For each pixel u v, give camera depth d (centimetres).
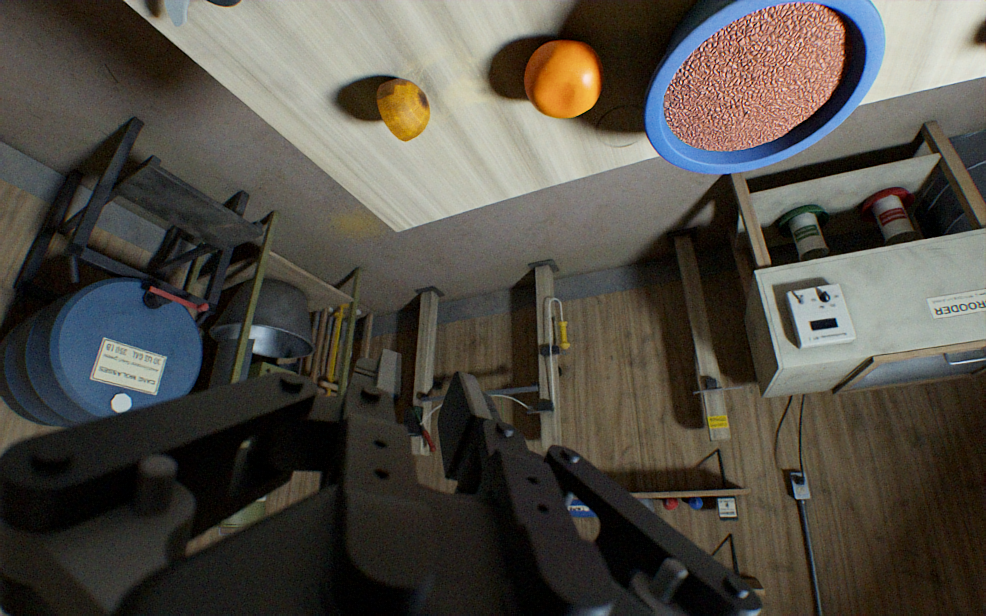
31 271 141.7
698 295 191.6
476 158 49.1
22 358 113.8
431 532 5.5
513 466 8.6
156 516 5.5
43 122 135.7
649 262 230.4
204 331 215.4
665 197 181.3
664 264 226.1
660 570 8.1
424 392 238.5
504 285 259.6
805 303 127.9
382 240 214.6
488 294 269.8
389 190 54.3
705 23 26.6
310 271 244.3
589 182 173.7
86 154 152.4
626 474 196.7
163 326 132.6
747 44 28.5
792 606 150.0
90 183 168.4
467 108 42.5
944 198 147.3
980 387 146.1
